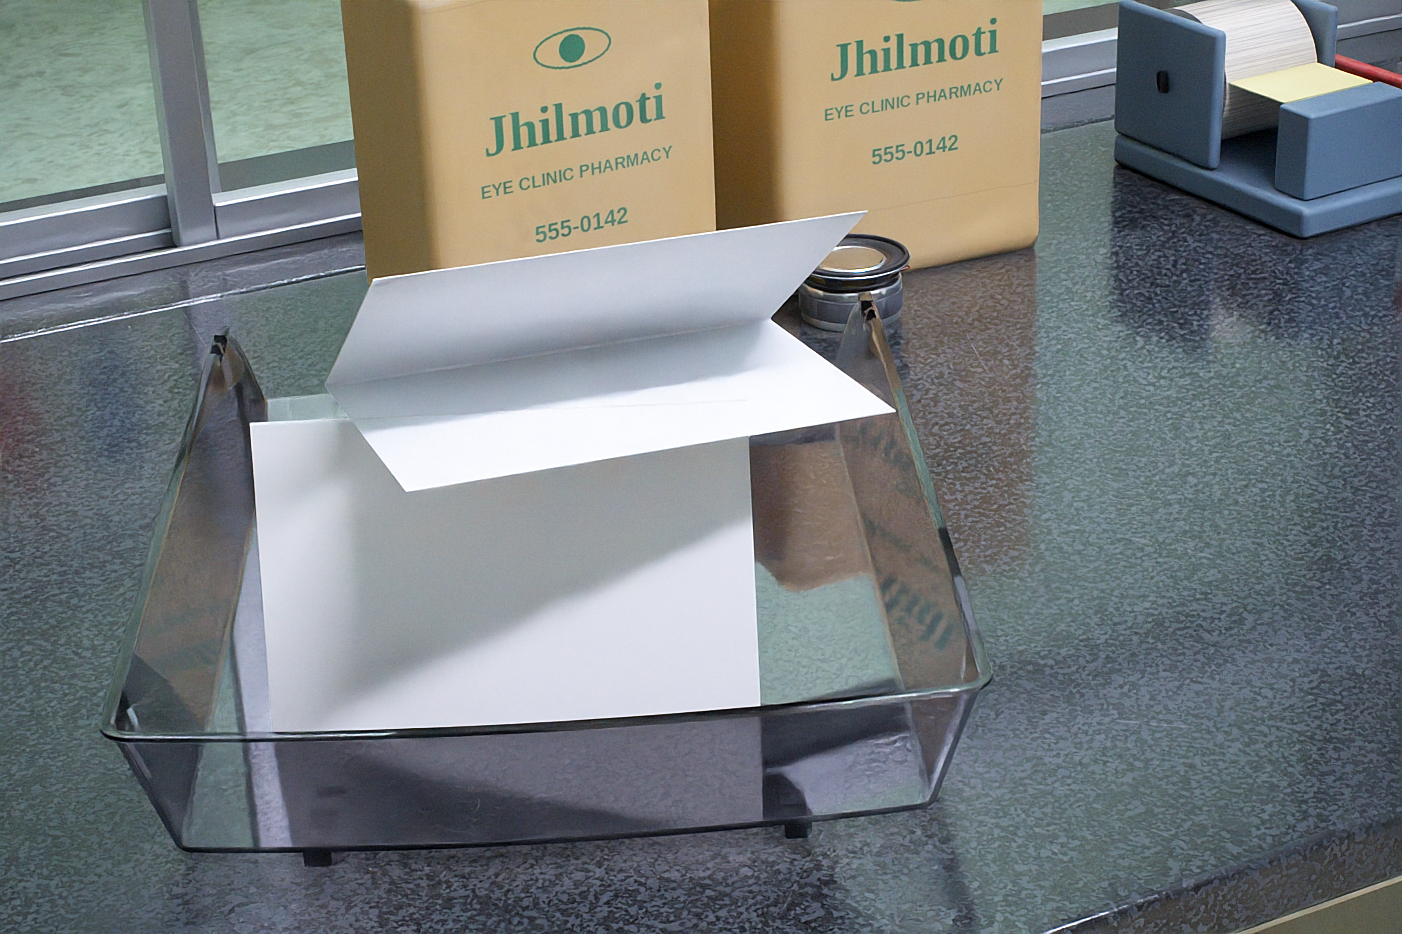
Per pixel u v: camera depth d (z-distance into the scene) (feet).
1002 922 2.387
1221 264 3.850
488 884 2.471
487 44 3.377
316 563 2.649
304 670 2.665
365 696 2.670
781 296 2.809
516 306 2.613
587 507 2.648
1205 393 3.434
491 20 3.367
